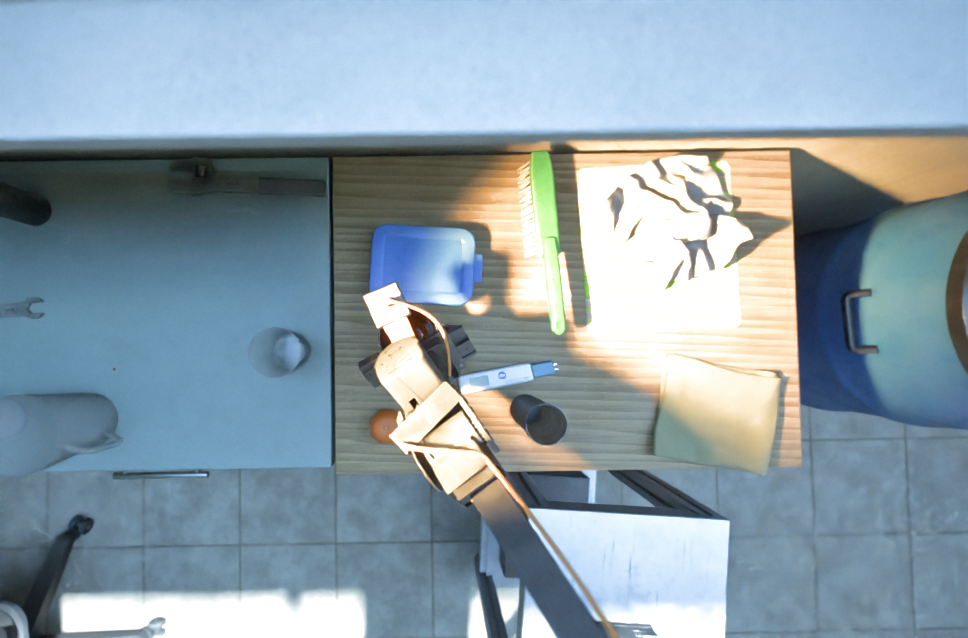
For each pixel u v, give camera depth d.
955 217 0.903
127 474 0.905
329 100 0.290
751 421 0.803
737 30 0.292
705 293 0.818
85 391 0.810
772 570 1.594
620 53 0.292
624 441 0.811
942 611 1.591
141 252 0.818
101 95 0.290
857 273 1.017
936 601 1.592
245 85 0.290
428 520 1.595
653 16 0.292
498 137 0.297
